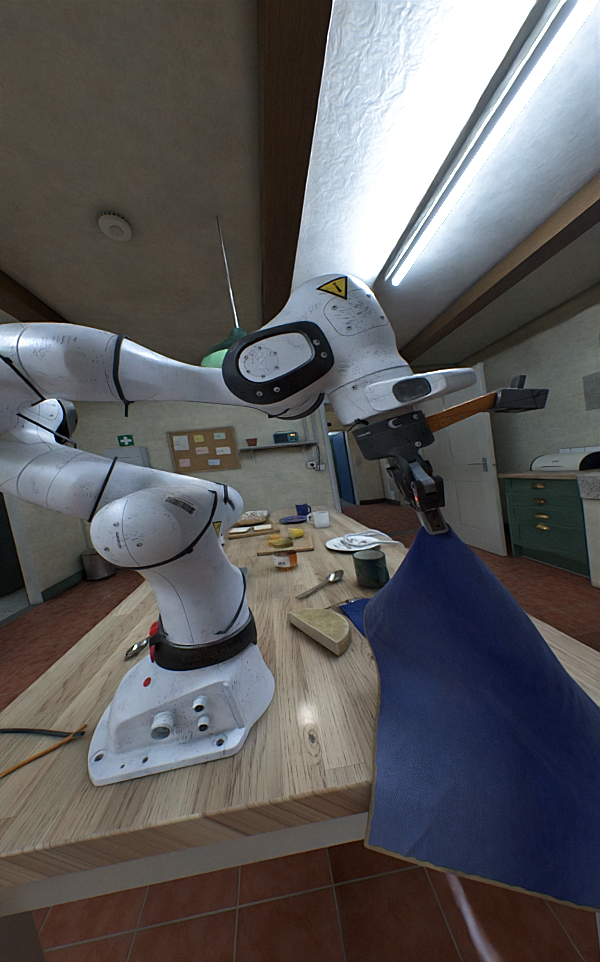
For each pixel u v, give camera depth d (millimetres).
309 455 3144
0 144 824
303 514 1805
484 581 301
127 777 293
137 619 641
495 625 288
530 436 2543
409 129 889
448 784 266
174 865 297
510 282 1609
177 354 2310
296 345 255
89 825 257
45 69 687
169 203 1049
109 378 323
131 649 517
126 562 262
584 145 990
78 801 278
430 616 325
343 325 256
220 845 301
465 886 581
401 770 275
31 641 1729
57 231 1116
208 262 1356
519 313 2191
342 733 321
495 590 298
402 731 314
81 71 696
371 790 265
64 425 445
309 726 333
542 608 1539
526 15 678
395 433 274
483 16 673
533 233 1363
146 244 1219
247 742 321
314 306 260
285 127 775
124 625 619
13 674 1425
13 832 257
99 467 355
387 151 946
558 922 527
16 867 243
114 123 802
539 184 1121
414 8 650
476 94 818
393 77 764
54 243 1169
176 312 1732
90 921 585
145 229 1146
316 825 309
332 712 349
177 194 1019
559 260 1602
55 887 287
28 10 601
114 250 1233
